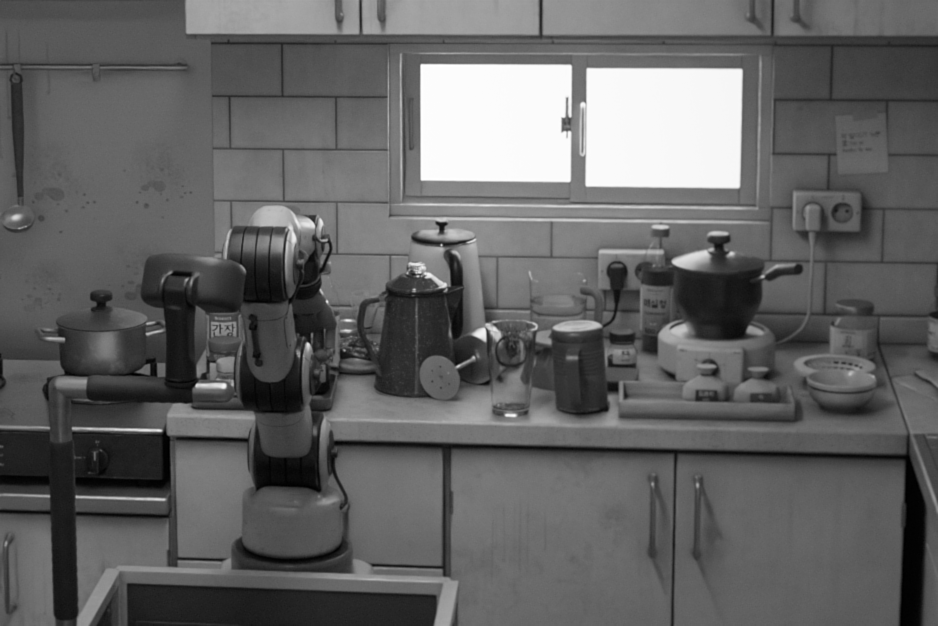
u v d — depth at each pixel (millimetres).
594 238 5098
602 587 4635
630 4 4689
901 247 5007
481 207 5151
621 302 5113
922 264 5006
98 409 4862
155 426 4748
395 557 4685
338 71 5118
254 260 4055
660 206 5104
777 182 5021
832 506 4541
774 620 4596
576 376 4575
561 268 5120
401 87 5144
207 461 4708
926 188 4978
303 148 5157
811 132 4993
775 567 4578
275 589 4371
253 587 4374
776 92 4990
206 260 3854
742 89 5055
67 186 5248
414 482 4654
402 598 4338
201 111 5175
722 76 5066
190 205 5215
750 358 4768
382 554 4688
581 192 5143
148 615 4418
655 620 4630
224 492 4714
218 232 5217
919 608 4626
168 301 3841
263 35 4827
